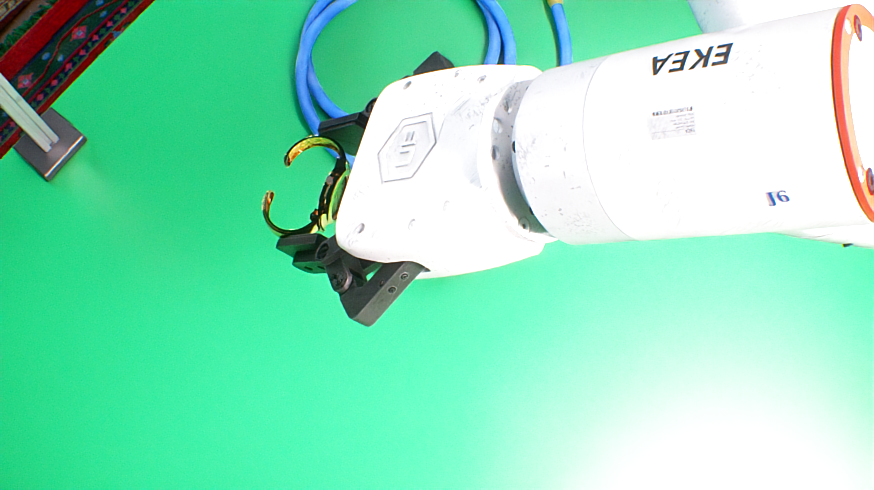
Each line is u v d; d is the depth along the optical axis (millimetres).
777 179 273
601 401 744
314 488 725
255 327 778
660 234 329
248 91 866
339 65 872
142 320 784
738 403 737
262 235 810
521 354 761
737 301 771
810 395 737
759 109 270
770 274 779
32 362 772
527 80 384
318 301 785
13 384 765
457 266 402
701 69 290
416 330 772
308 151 839
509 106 376
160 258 805
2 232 820
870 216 267
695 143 289
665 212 312
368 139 440
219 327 779
